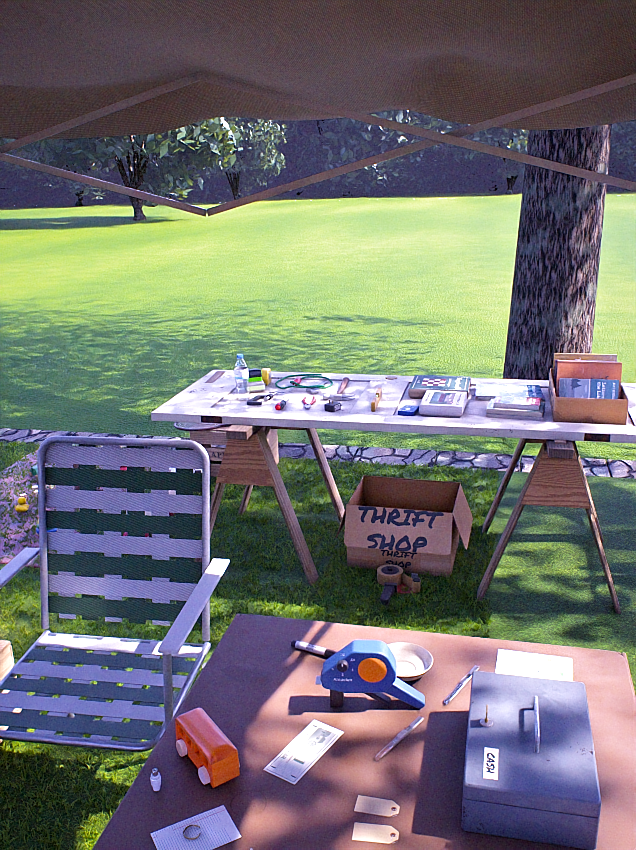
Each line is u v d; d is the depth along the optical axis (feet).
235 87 6.290
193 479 7.384
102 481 7.527
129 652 7.400
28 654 7.399
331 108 6.178
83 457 7.530
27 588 11.296
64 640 7.610
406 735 4.751
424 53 5.480
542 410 10.315
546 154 22.107
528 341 23.831
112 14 4.851
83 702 6.709
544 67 5.791
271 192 6.517
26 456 16.658
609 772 4.428
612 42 5.587
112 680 6.995
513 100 6.124
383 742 4.708
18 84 6.325
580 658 5.460
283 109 6.625
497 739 4.278
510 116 5.950
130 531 7.534
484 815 3.999
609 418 10.041
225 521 13.231
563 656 5.487
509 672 5.323
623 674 5.276
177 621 6.414
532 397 11.069
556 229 22.534
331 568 11.610
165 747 4.710
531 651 5.553
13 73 5.981
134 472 7.467
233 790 4.369
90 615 7.689
